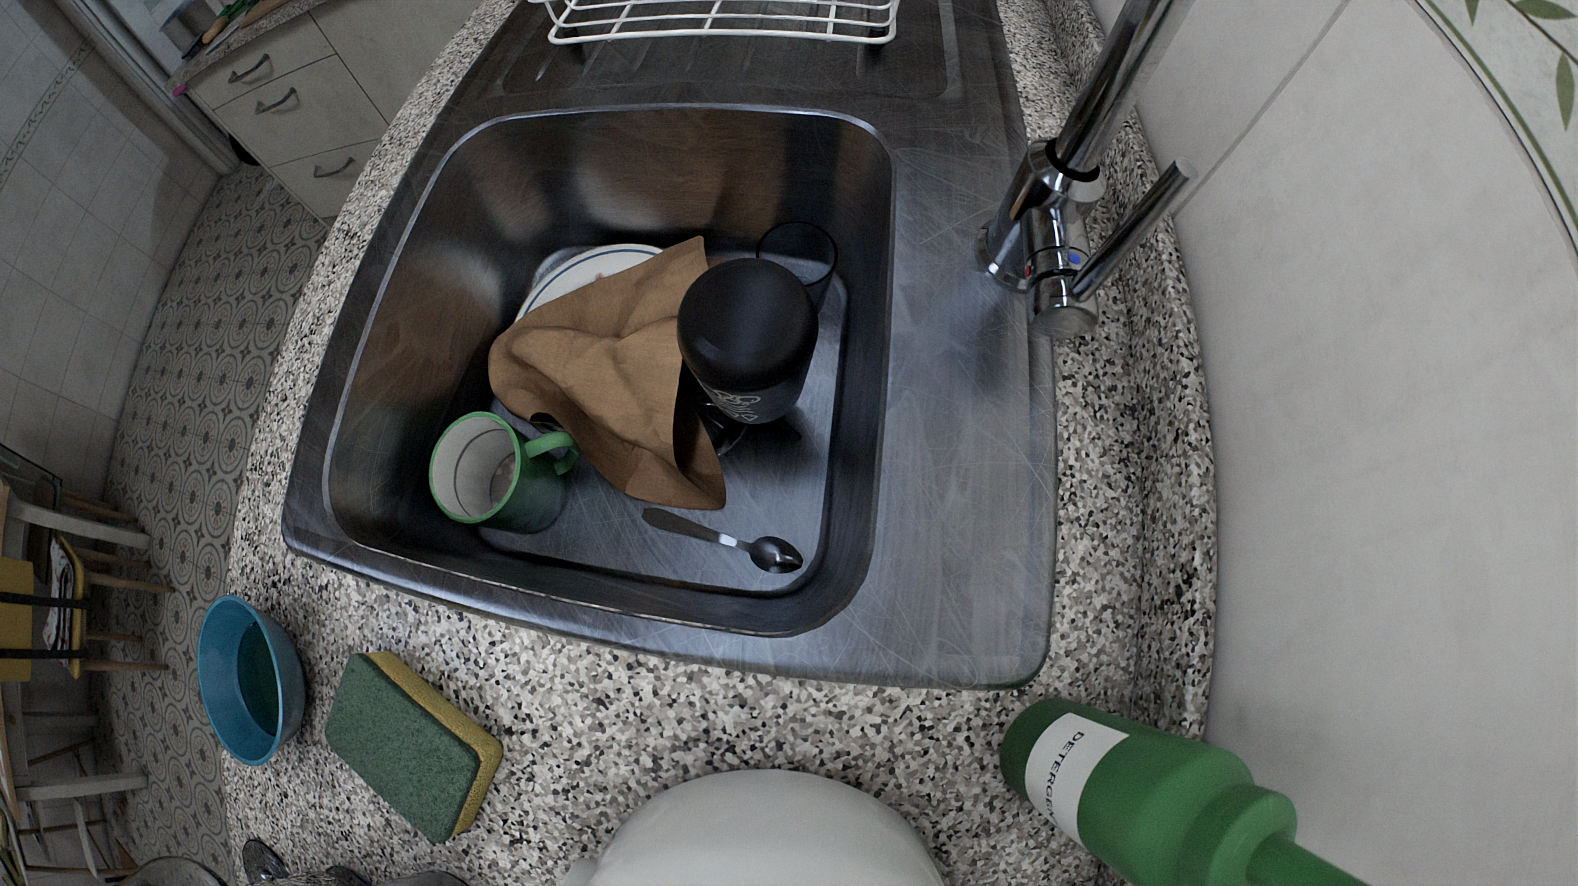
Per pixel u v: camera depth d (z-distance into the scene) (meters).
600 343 0.373
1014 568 0.255
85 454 1.039
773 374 0.298
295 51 0.645
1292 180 0.159
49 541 0.650
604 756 0.233
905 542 0.259
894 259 0.302
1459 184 0.070
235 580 0.249
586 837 0.220
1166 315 0.251
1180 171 0.130
